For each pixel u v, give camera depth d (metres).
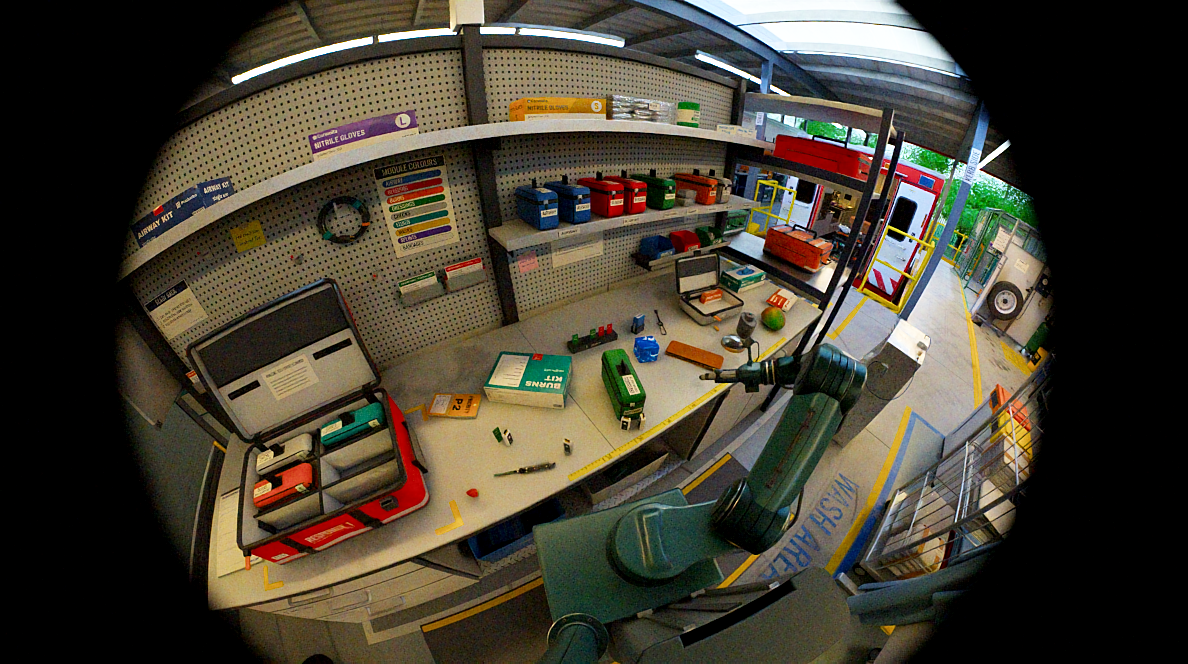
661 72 0.853
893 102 2.923
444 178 0.757
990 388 1.606
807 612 0.150
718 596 0.271
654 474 1.383
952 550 0.569
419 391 0.880
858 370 0.302
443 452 0.712
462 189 0.809
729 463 1.537
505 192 0.888
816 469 1.426
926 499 0.822
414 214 0.771
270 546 0.339
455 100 0.632
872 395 1.270
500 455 0.713
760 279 1.370
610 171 1.035
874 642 0.566
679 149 1.123
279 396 0.561
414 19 1.779
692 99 0.989
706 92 0.993
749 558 1.095
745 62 3.693
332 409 0.627
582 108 0.648
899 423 1.565
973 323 2.625
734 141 0.938
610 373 0.791
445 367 0.969
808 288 1.276
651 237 1.335
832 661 0.578
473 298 1.054
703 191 1.092
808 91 4.328
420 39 0.460
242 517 0.353
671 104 0.964
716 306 1.216
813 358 0.338
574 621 0.319
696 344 1.042
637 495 1.434
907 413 1.619
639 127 0.730
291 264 0.624
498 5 2.002
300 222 0.585
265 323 0.506
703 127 1.107
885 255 3.091
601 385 0.901
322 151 0.411
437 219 0.819
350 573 0.427
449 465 0.682
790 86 4.562
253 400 0.517
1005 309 2.147
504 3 1.973
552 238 0.838
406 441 0.650
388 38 1.667
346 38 1.441
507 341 1.075
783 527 0.297
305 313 0.565
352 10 1.284
